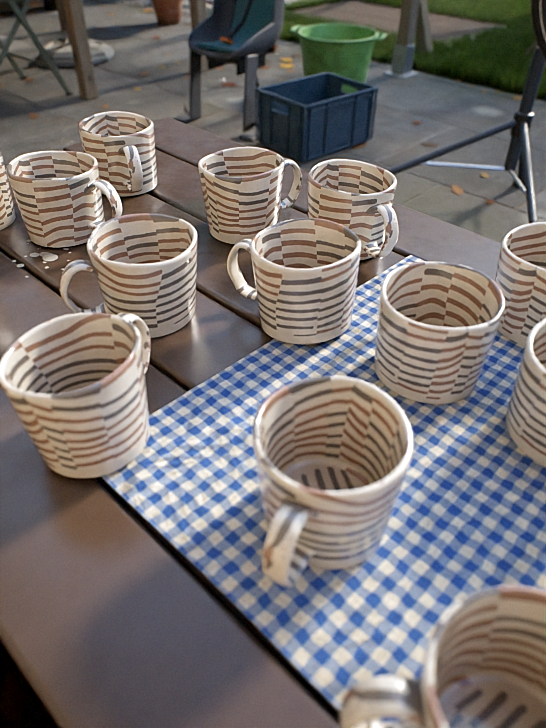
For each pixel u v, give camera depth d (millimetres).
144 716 292
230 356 505
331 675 305
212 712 294
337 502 301
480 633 275
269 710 295
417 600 337
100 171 719
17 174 632
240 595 338
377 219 595
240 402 459
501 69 3226
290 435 383
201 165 623
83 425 365
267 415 348
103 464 392
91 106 2892
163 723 290
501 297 433
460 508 385
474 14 4594
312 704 297
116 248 539
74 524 376
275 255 533
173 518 377
